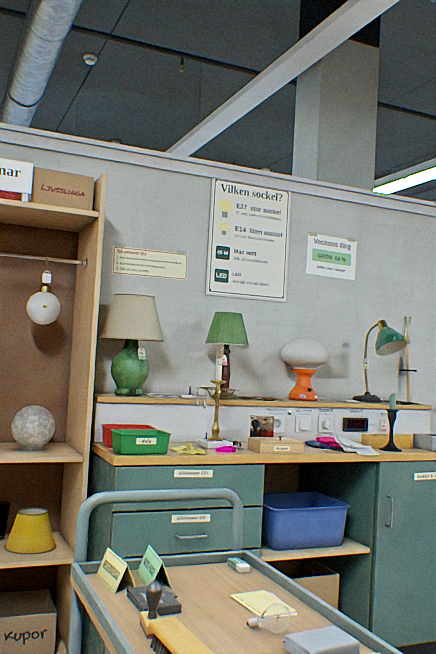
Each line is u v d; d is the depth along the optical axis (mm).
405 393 3568
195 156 7275
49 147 2819
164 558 1320
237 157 7230
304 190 3326
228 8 4153
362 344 3463
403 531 2755
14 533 2495
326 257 3381
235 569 1325
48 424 2523
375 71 3664
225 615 1089
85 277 2668
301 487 3248
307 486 3197
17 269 2758
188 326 3071
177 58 4894
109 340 2918
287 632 1034
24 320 2765
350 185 3577
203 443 2601
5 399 2726
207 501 2402
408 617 2755
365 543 2748
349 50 3596
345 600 2848
